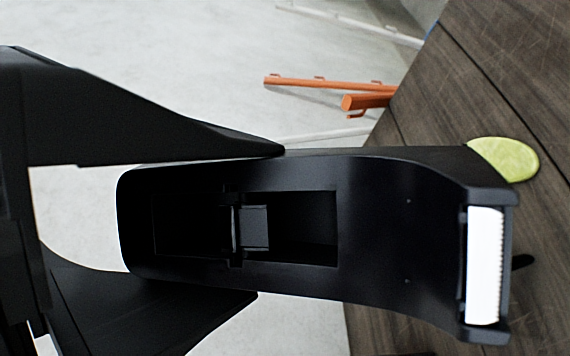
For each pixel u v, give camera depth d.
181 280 0.124
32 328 0.117
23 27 0.880
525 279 0.238
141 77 0.849
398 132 0.462
